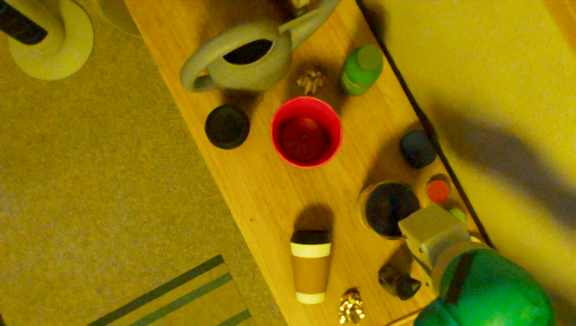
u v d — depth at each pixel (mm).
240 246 1609
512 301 417
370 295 815
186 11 846
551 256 664
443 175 831
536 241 685
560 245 626
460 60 639
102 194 1616
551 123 517
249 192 825
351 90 800
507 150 637
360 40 847
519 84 538
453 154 821
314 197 826
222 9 847
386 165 831
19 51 1621
